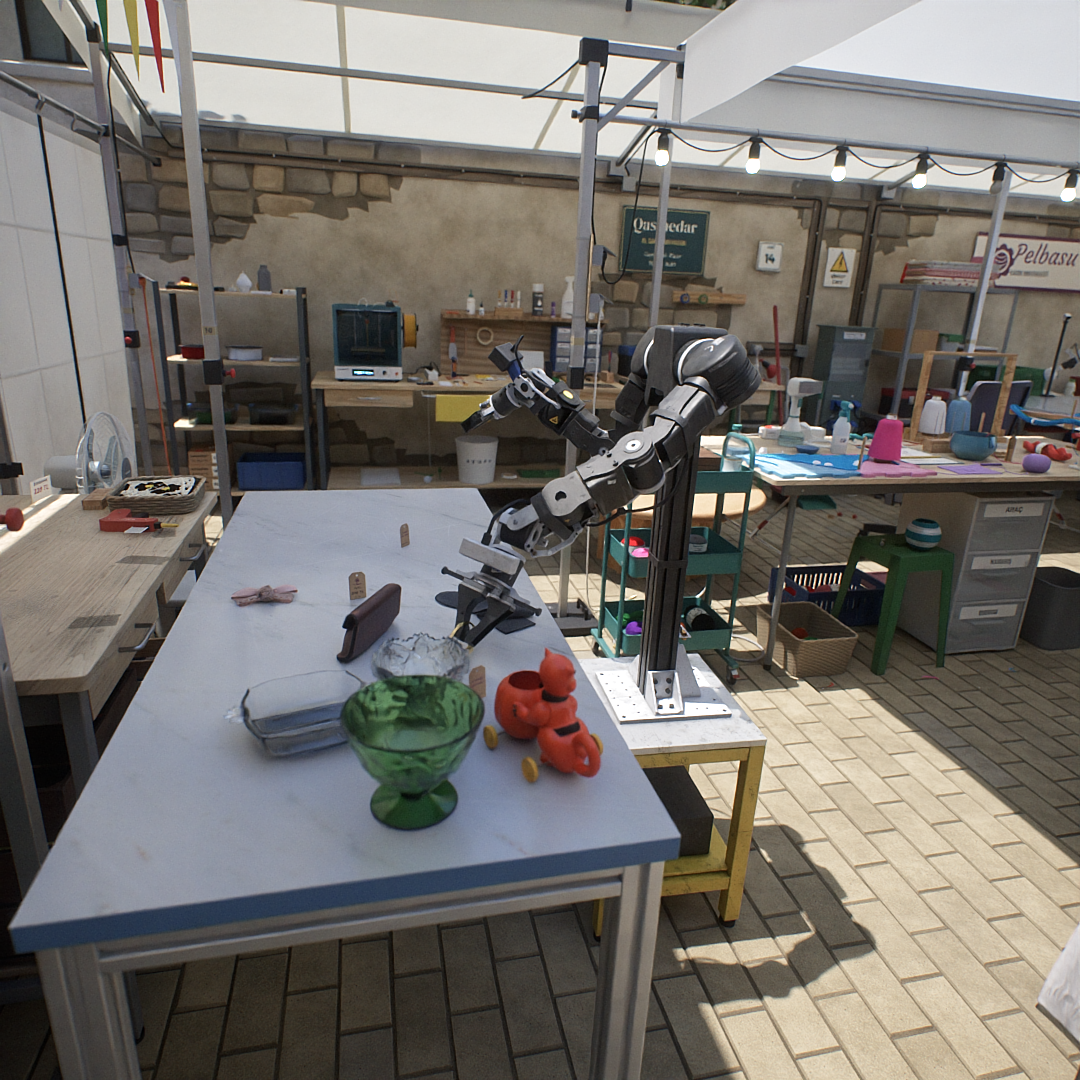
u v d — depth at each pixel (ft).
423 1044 4.342
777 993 4.760
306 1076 4.138
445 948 4.978
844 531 14.654
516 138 14.083
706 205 15.819
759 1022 4.564
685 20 10.226
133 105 12.678
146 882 2.256
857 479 7.970
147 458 12.156
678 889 5.047
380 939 5.044
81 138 9.842
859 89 9.172
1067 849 6.170
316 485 15.321
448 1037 4.401
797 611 9.715
